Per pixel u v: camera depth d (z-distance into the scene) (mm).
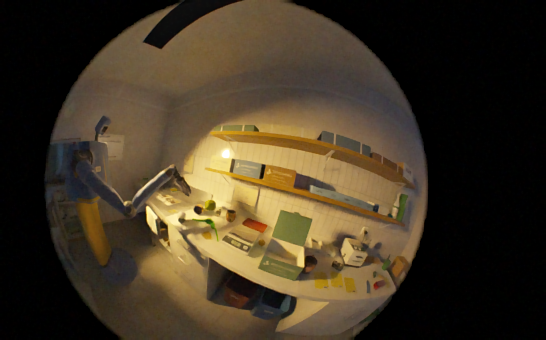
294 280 420
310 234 834
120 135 1146
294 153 883
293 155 890
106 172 565
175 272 1037
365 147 394
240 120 1102
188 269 790
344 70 348
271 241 660
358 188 606
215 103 1246
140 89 1076
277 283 414
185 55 642
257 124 1018
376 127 400
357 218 610
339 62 296
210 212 1112
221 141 1240
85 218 350
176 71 924
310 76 651
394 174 242
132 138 1375
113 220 1272
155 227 894
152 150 1813
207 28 286
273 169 773
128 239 1184
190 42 447
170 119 1814
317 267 499
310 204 847
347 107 545
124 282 509
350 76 363
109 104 714
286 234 632
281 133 685
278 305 690
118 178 1317
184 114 1574
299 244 582
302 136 619
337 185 716
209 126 1315
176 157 1711
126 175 1454
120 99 853
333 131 678
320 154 755
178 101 1681
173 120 1753
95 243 415
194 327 427
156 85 1164
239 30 330
